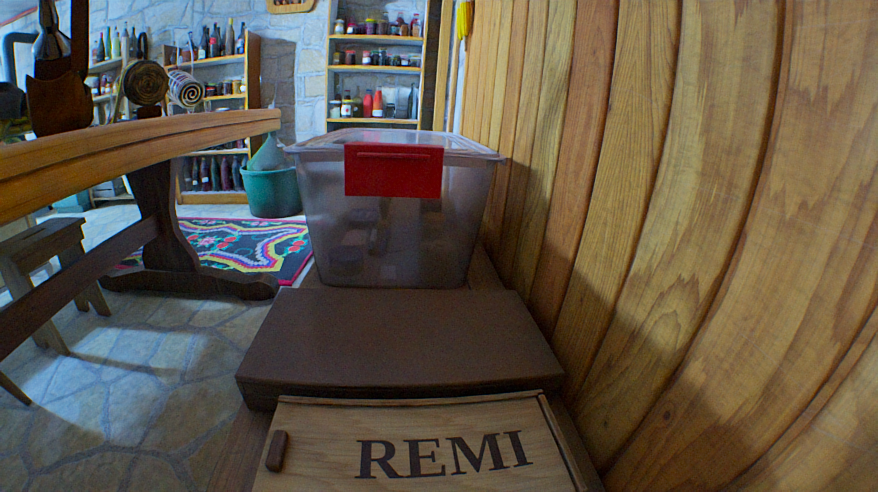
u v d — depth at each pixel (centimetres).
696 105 17.2
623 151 26.3
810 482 7.0
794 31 8.6
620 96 25.9
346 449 22.1
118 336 82.8
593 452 27.2
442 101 216.2
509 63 58.0
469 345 35.4
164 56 172.0
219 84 196.7
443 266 56.0
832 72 7.2
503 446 23.4
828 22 6.6
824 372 8.1
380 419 25.3
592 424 28.4
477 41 85.2
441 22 192.5
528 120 49.6
